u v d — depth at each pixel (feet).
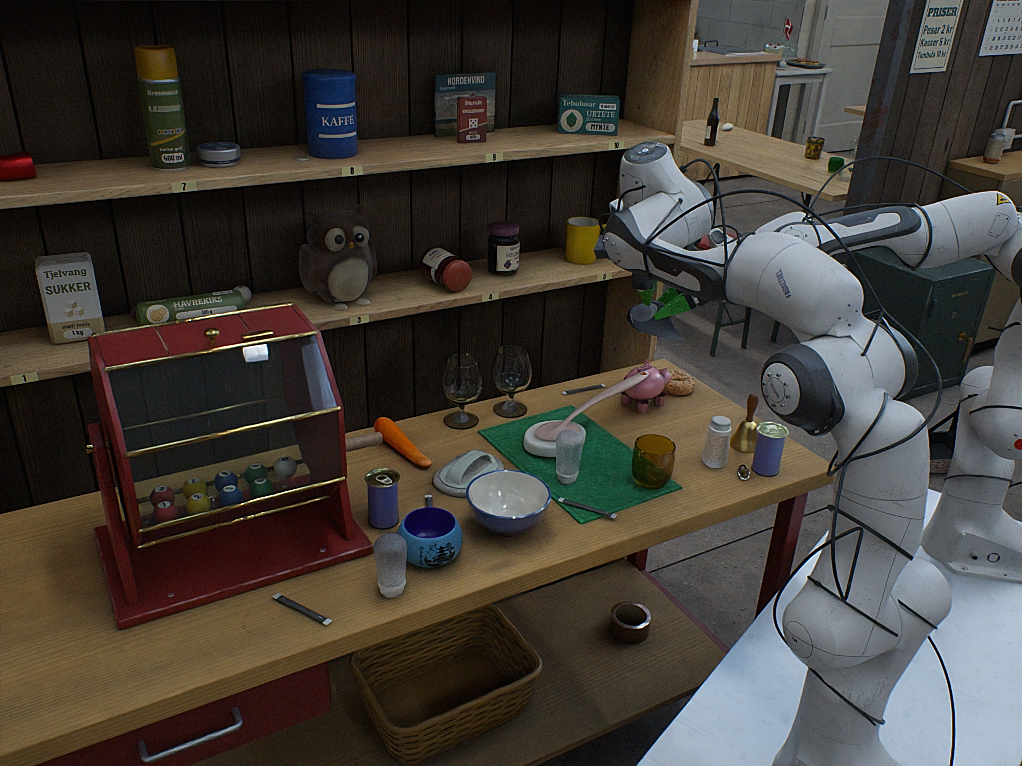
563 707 6.470
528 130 6.526
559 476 5.570
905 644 3.928
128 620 4.347
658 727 7.169
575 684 6.668
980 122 12.643
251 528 5.007
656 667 6.851
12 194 4.634
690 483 5.676
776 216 20.078
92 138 5.272
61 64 5.041
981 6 11.650
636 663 6.880
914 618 3.872
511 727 6.294
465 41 6.151
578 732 6.276
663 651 7.004
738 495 5.575
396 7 5.824
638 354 7.508
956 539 5.973
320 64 5.736
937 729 4.819
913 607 3.873
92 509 5.213
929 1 11.135
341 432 4.418
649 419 6.393
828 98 25.111
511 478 5.328
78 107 5.170
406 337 6.920
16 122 5.061
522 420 6.287
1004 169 12.233
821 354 3.695
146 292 5.797
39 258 5.214
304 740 6.136
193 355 4.168
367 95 5.972
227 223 5.871
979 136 12.764
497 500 5.316
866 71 25.399
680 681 6.733
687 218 4.540
